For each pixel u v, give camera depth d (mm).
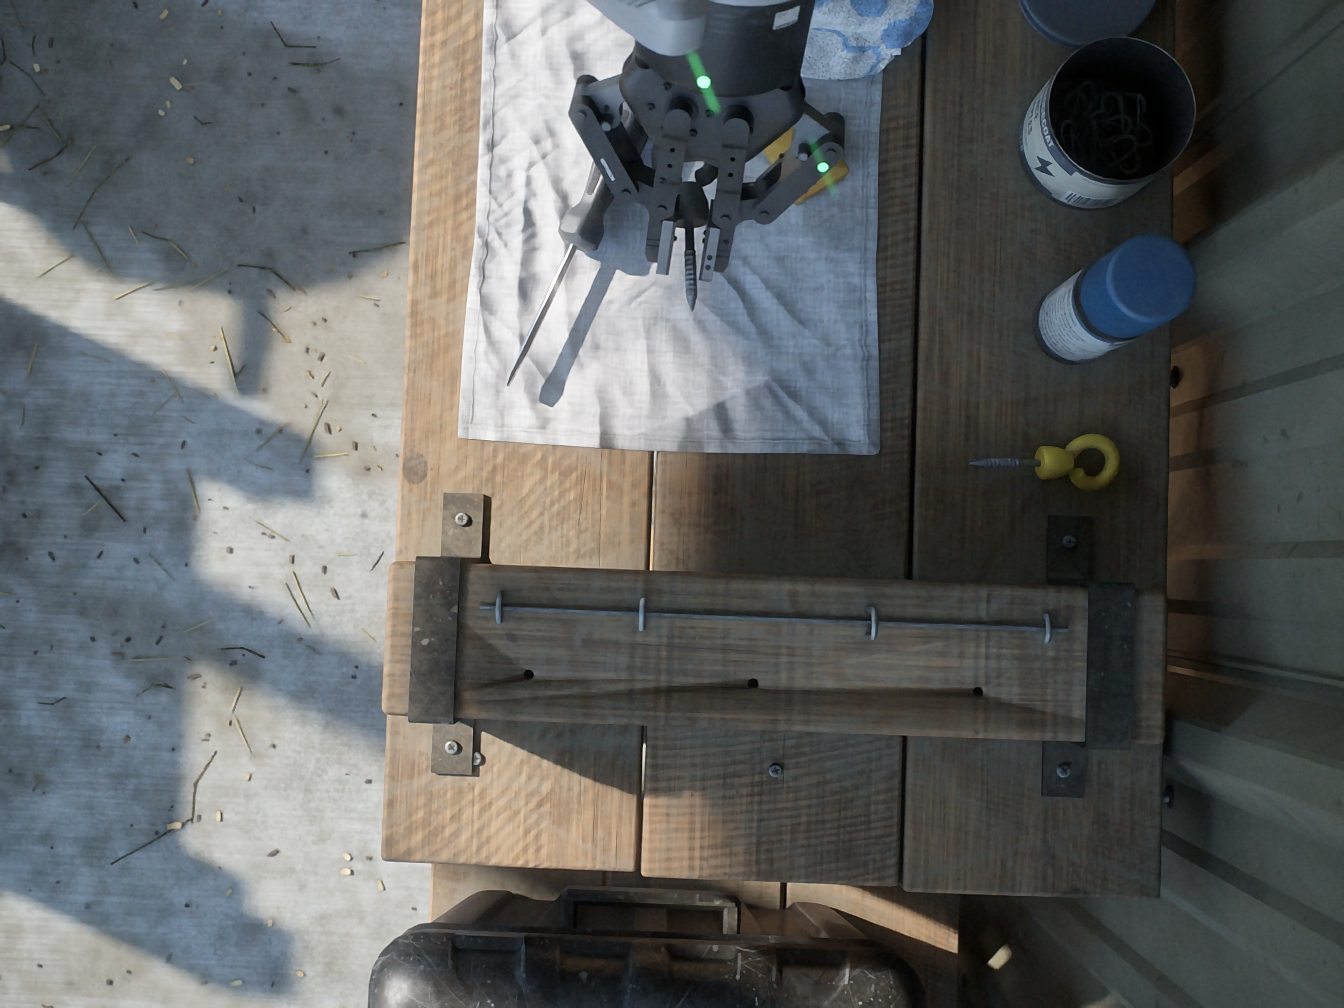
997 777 890
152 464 1757
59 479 1757
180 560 1750
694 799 890
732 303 907
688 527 900
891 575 897
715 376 905
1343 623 739
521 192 912
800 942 1142
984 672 804
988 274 909
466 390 905
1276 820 811
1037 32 918
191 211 1776
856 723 803
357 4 1791
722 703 804
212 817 1731
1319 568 762
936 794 889
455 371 906
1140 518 899
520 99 915
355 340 1765
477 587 808
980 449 902
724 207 669
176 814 1732
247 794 1733
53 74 1787
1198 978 921
